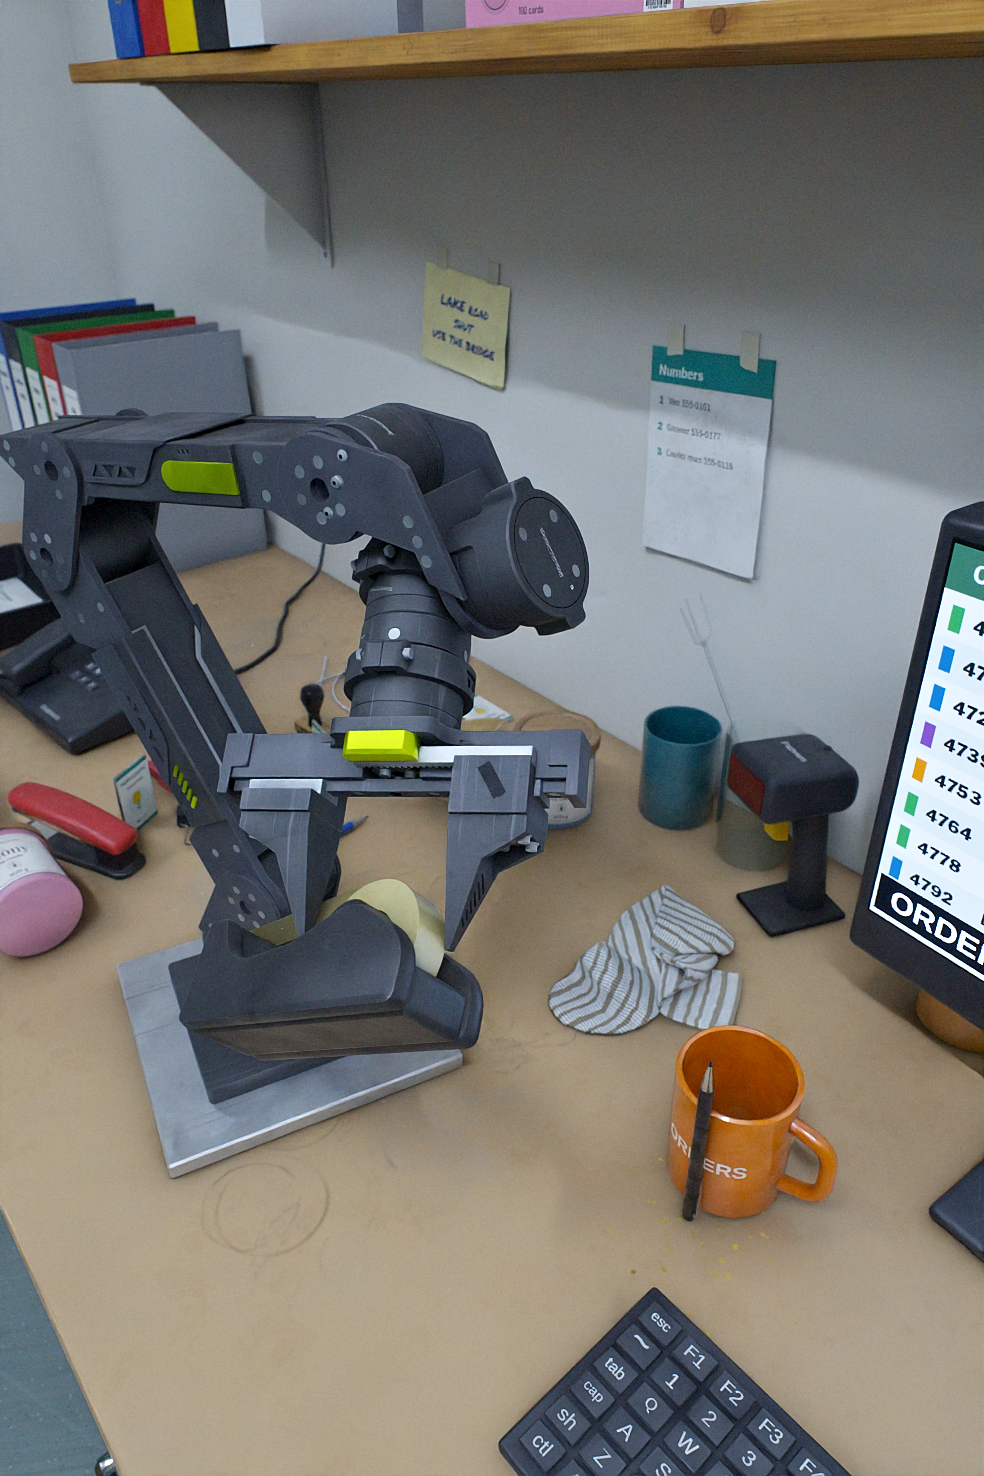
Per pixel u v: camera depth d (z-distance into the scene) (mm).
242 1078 738
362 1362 600
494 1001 840
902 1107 749
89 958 886
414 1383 590
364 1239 665
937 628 612
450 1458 557
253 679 1316
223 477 536
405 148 1144
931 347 763
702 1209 676
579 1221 674
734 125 826
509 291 1088
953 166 709
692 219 886
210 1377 593
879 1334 611
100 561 655
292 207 1273
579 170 964
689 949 858
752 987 852
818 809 833
